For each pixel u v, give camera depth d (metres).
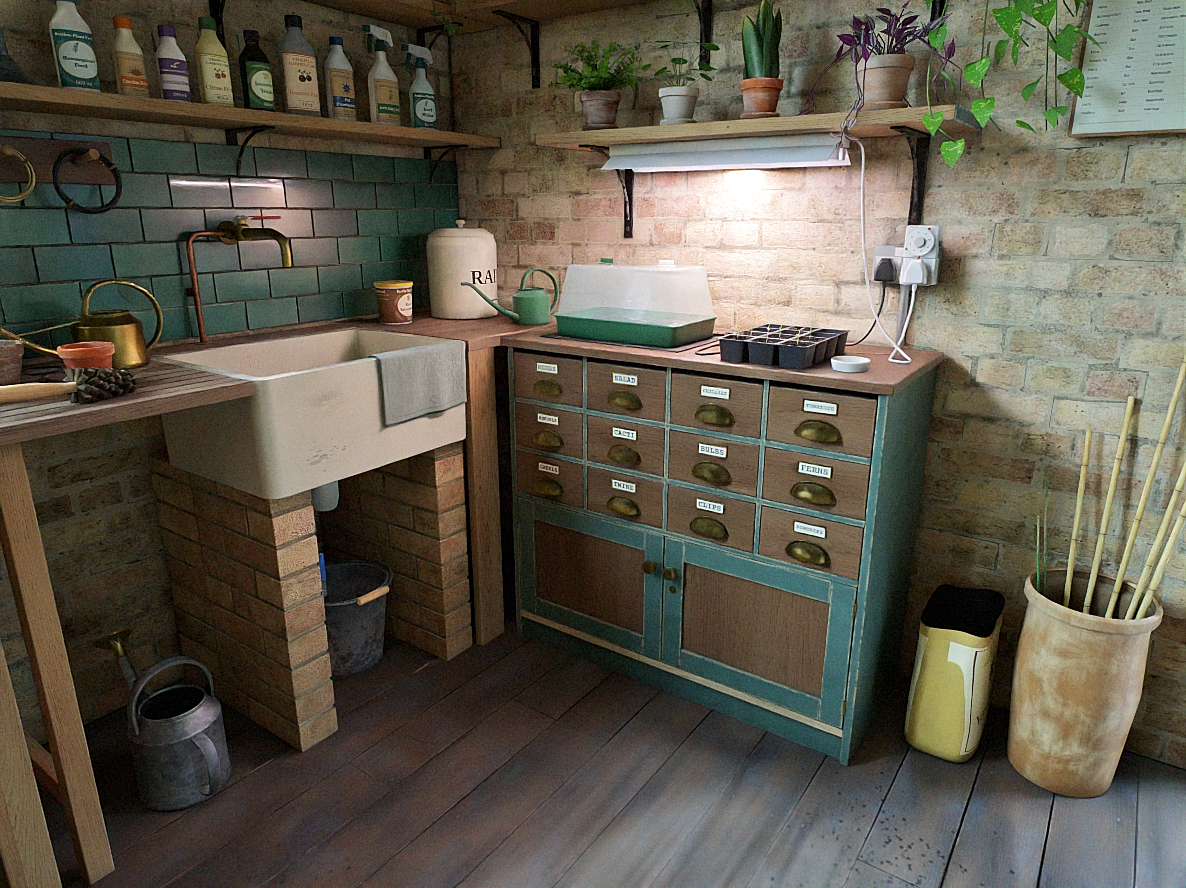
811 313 2.010
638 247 2.264
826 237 1.945
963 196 1.744
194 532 1.860
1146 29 1.478
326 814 1.628
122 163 1.758
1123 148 1.564
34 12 1.592
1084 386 1.700
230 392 1.490
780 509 1.716
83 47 1.565
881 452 1.554
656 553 1.943
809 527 1.683
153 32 1.783
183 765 1.616
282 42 1.927
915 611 2.038
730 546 1.812
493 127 2.469
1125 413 1.651
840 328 1.976
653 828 1.592
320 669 1.811
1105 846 1.547
